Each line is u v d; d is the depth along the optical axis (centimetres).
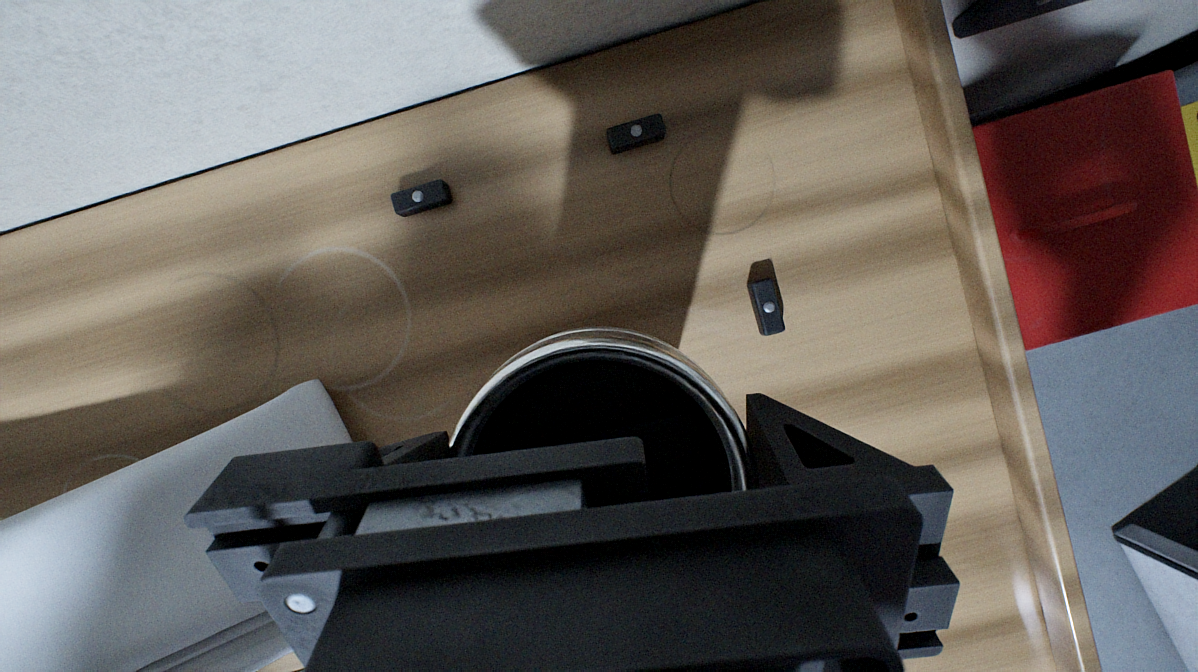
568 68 30.6
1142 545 102.8
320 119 30.1
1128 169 62.5
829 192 30.8
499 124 30.9
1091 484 109.5
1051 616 31.2
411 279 31.7
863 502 8.5
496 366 31.9
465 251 31.5
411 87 29.5
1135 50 80.2
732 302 31.3
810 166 30.7
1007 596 32.1
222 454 28.9
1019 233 62.5
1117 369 107.8
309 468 11.1
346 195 31.4
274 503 10.3
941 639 32.4
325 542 9.3
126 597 27.9
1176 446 108.5
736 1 30.3
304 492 10.4
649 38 30.5
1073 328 63.9
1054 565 29.8
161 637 27.6
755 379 31.6
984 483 31.7
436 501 10.1
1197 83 74.0
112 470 32.9
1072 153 62.5
